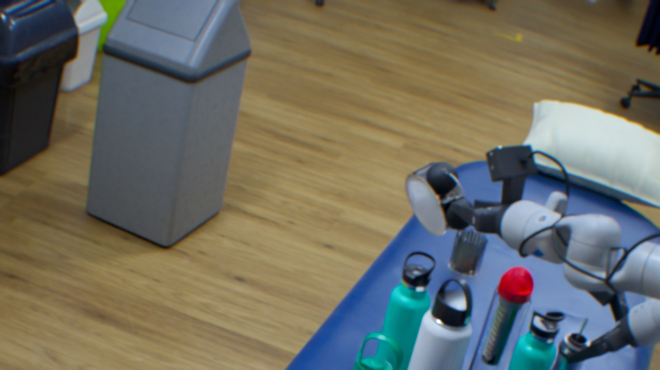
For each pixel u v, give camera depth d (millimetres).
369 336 1737
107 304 3304
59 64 3751
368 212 4107
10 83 3516
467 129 4970
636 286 1417
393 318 1983
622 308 1907
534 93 5580
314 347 2149
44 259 3433
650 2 5104
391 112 4945
